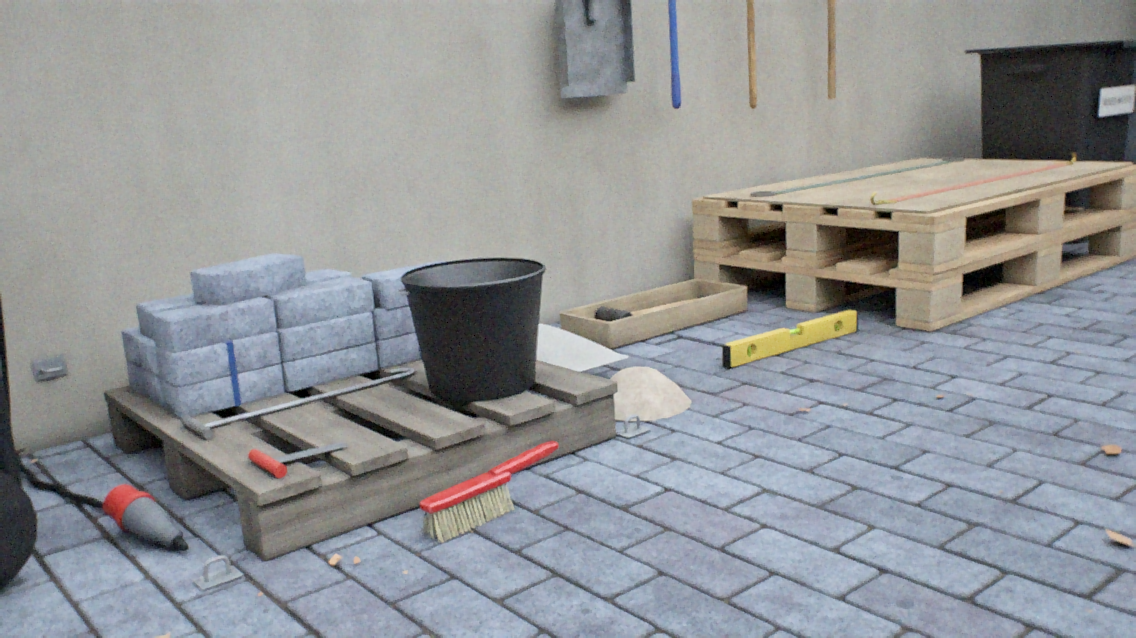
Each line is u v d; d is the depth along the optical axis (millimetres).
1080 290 2890
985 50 3615
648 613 1302
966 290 2962
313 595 1400
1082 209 3367
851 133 3654
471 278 2007
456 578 1435
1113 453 1718
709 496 1644
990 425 1896
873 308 2819
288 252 2360
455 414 1771
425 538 1558
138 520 1571
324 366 2003
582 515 1606
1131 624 1210
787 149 3442
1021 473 1661
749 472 1732
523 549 1501
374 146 2463
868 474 1694
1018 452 1747
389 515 1635
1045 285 2888
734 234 3069
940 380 2160
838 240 2820
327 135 2382
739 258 2976
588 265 2948
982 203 2625
